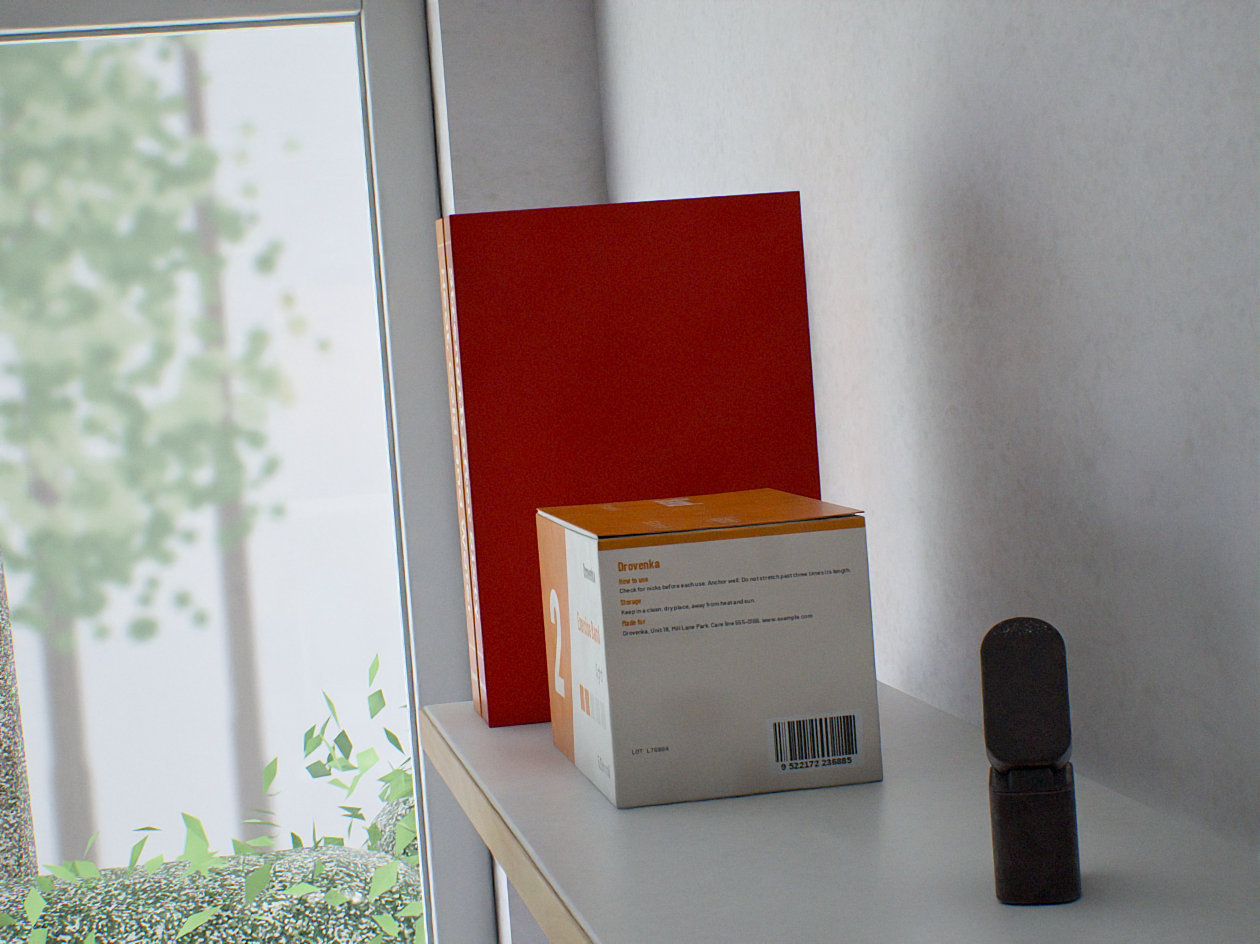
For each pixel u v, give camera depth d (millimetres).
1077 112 1038
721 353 1264
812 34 1432
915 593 1323
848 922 816
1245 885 826
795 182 1496
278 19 2171
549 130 2100
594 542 1026
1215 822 959
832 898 850
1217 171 908
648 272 1257
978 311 1184
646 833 977
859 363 1392
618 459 1259
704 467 1265
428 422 2180
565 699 1143
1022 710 819
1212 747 955
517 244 1247
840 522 1037
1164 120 951
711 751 1032
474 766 1151
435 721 1292
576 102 2103
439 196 2176
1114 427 1027
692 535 1027
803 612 1036
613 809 1029
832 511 1051
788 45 1486
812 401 1271
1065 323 1072
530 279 1248
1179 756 988
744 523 1031
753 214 1263
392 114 2164
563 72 2100
